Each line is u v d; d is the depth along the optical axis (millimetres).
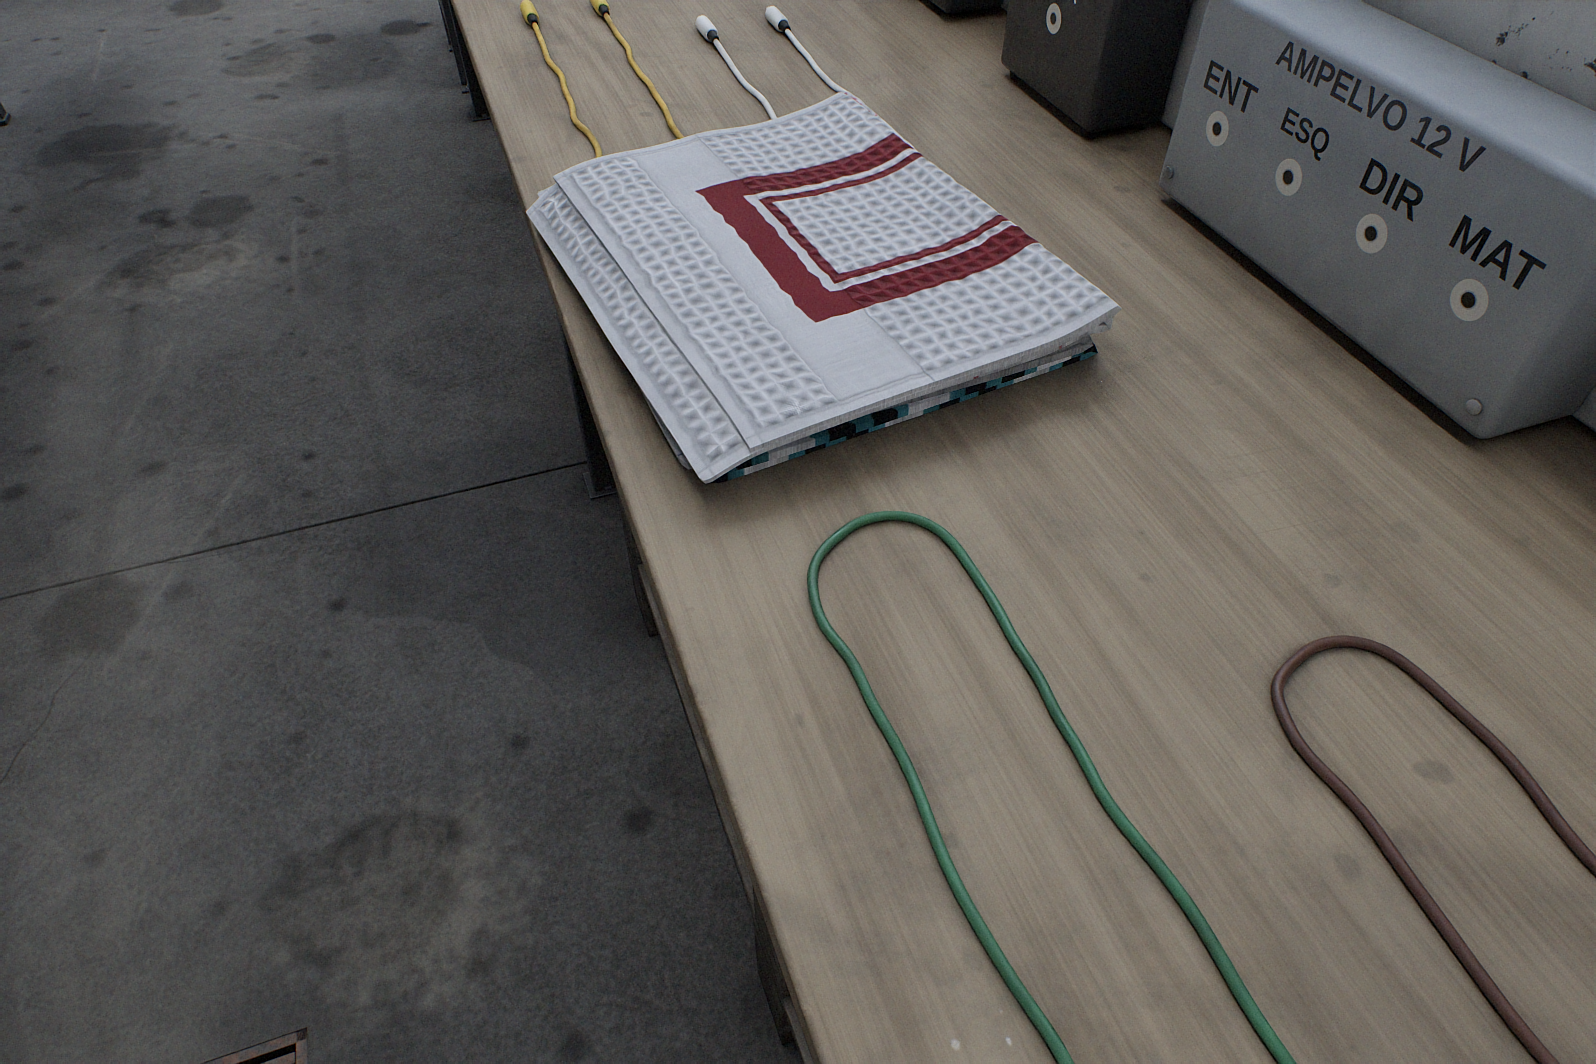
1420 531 398
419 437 1661
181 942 1086
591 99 682
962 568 386
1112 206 578
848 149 561
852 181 538
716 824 1179
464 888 1126
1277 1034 270
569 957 1073
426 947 1081
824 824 312
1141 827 311
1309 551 391
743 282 470
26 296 1958
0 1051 1012
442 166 2323
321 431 1673
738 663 355
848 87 693
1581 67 400
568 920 1101
